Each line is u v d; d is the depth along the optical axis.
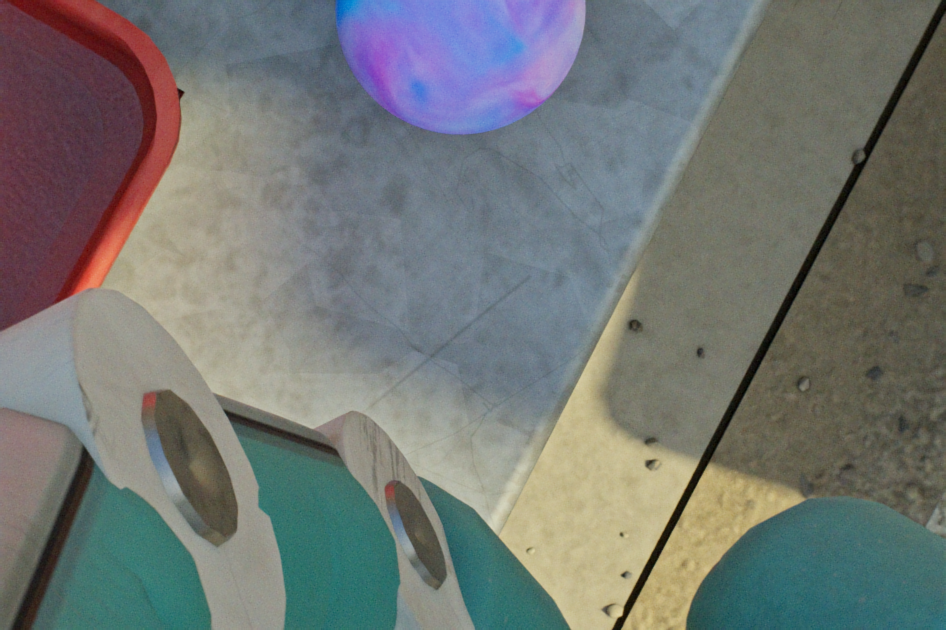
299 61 0.338
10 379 0.089
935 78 0.935
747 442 0.961
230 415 0.106
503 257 0.338
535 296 0.338
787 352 0.954
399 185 0.338
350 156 0.339
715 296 0.955
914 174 0.940
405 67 0.303
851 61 0.938
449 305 0.340
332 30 0.337
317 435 0.119
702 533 0.967
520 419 0.341
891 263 0.946
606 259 0.336
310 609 0.106
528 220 0.337
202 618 0.086
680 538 0.968
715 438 0.972
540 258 0.337
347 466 0.121
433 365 0.341
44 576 0.077
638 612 0.974
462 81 0.303
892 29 0.935
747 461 0.961
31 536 0.078
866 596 0.143
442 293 0.340
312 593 0.106
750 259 0.952
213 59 0.339
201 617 0.086
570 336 0.338
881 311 0.948
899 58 0.936
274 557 0.099
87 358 0.089
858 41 0.937
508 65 0.303
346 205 0.340
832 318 0.951
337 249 0.341
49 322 0.091
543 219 0.337
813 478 0.959
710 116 0.334
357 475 0.121
